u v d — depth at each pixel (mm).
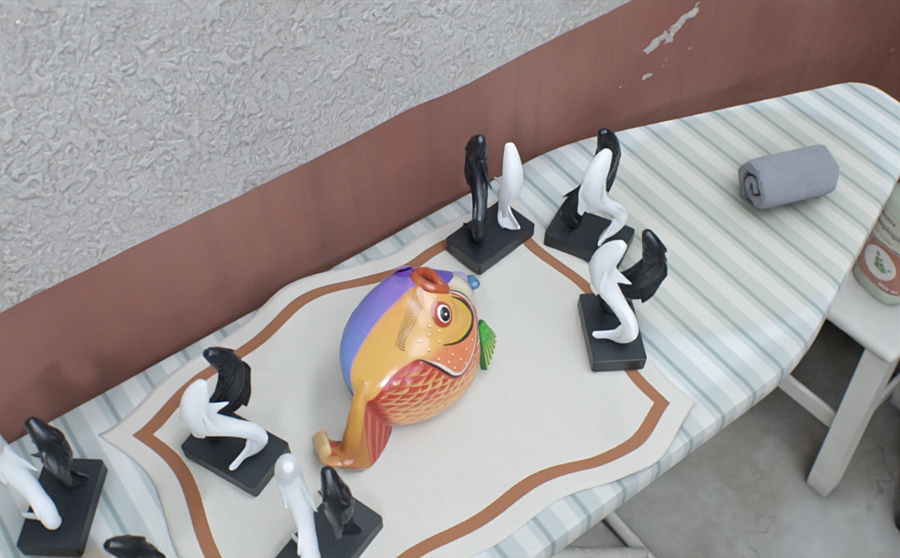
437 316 837
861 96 1161
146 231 860
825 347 1981
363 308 857
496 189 1069
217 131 838
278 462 723
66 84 722
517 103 1070
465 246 994
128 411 898
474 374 892
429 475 857
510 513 835
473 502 842
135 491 849
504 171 921
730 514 1759
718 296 979
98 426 889
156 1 725
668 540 1729
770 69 1378
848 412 1625
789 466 1817
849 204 1055
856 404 1602
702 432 889
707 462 1823
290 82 853
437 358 840
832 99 1158
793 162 1019
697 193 1065
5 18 663
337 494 711
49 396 914
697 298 977
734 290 983
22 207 766
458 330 854
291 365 928
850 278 1579
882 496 1780
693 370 925
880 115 1141
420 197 1069
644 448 870
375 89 923
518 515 834
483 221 965
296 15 812
